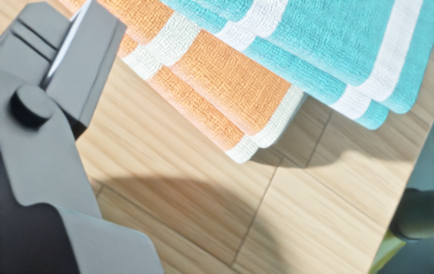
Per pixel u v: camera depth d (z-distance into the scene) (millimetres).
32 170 118
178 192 356
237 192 366
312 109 384
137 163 350
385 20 343
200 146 361
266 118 348
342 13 335
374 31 341
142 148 351
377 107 354
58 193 118
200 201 359
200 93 345
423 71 350
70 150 126
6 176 114
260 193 371
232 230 364
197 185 359
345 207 387
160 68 344
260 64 348
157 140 354
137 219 348
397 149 400
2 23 333
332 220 384
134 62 343
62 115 131
